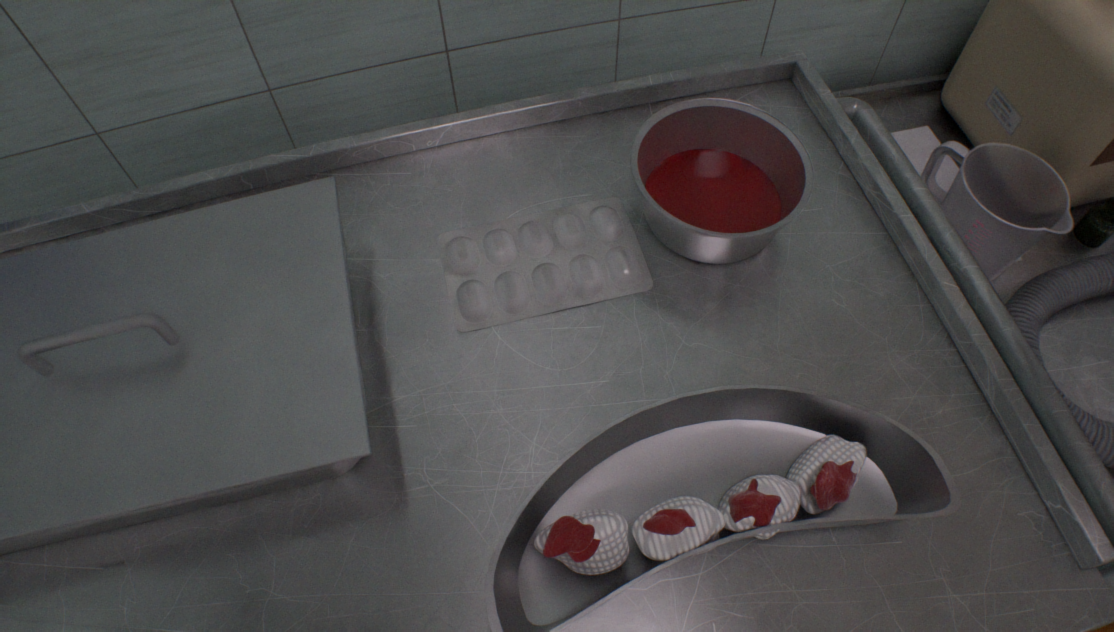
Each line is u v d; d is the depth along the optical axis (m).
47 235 0.486
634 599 0.364
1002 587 0.359
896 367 0.430
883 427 0.374
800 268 0.468
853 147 0.500
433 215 0.495
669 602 0.362
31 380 0.374
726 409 0.400
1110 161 0.755
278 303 0.398
